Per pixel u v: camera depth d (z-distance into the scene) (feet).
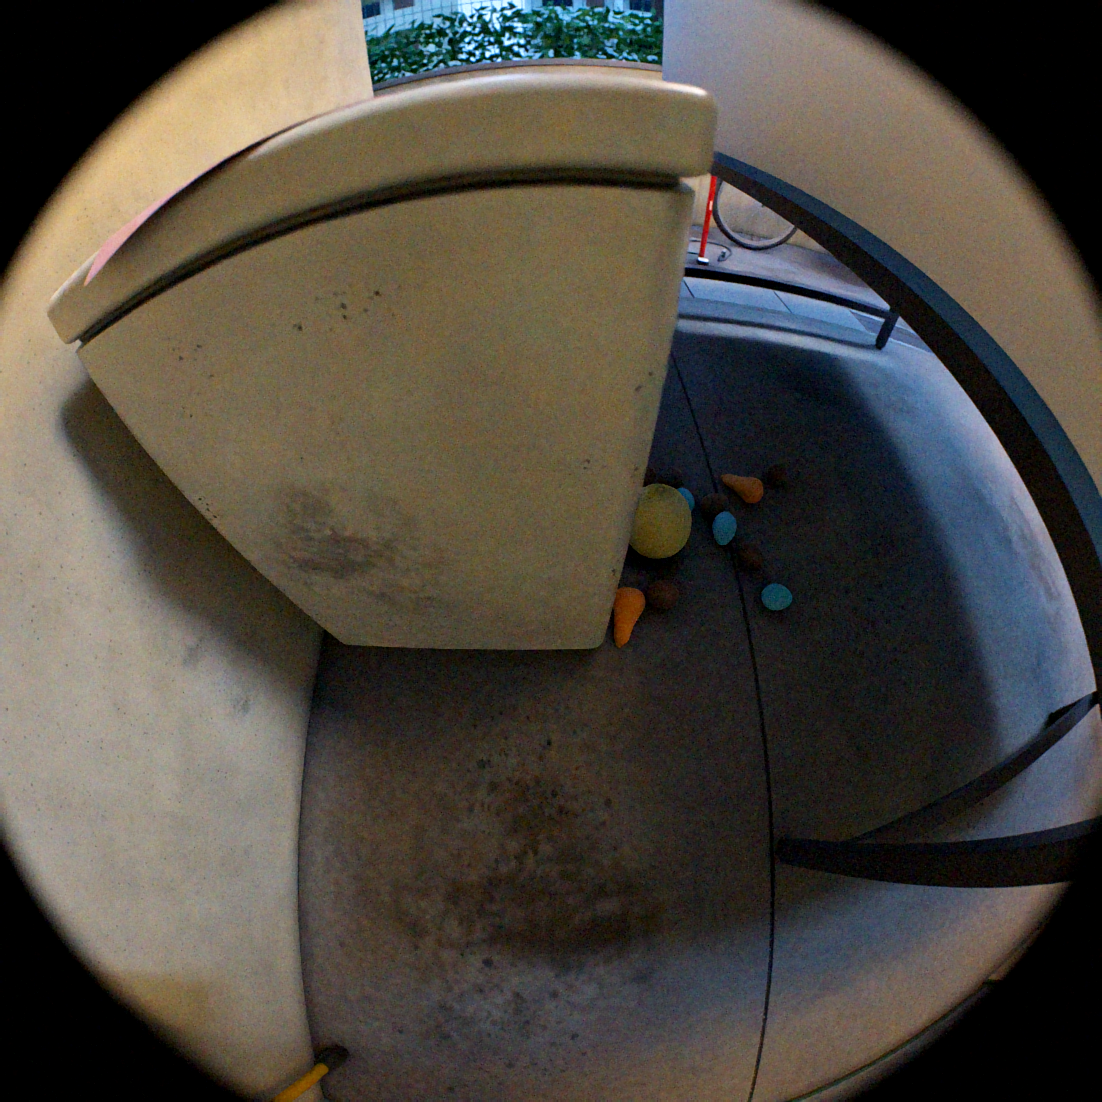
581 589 1.924
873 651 2.687
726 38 1.107
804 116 1.005
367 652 2.848
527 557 1.682
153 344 0.700
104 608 1.024
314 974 1.631
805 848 1.741
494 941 1.883
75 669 0.832
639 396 1.007
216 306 0.674
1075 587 0.471
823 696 2.560
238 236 0.555
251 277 0.639
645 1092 1.157
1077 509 0.456
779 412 4.012
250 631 2.050
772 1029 1.327
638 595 2.792
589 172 0.570
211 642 1.705
